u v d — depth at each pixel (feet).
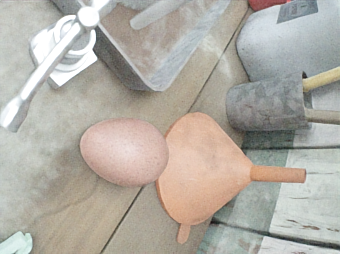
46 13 0.530
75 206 0.571
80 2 0.471
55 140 0.547
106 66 0.667
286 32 1.027
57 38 0.392
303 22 0.951
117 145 0.491
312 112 0.825
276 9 1.260
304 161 0.971
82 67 0.528
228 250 0.896
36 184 0.502
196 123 0.866
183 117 0.873
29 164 0.494
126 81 0.669
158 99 0.815
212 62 1.092
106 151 0.486
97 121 0.639
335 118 0.743
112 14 0.674
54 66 0.338
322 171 0.868
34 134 0.506
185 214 0.807
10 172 0.456
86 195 0.598
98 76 0.647
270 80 0.985
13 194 0.456
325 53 0.958
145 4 0.779
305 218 0.778
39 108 0.518
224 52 1.198
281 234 0.813
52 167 0.536
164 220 0.803
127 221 0.689
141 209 0.732
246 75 1.380
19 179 0.470
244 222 0.955
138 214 0.722
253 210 0.972
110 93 0.674
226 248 0.910
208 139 0.810
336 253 0.599
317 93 1.208
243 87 1.092
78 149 0.592
